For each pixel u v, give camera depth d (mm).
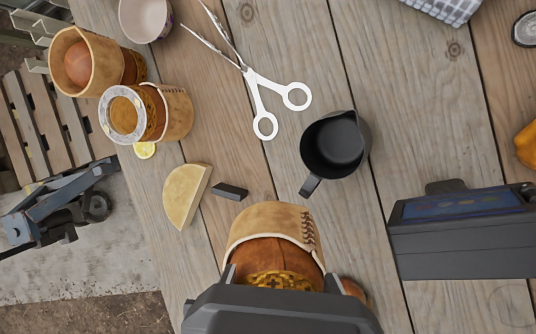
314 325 167
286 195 529
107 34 604
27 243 1402
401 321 496
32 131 1687
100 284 1919
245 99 526
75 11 622
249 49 508
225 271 243
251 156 540
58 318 2141
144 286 1788
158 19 548
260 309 175
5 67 1893
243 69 518
